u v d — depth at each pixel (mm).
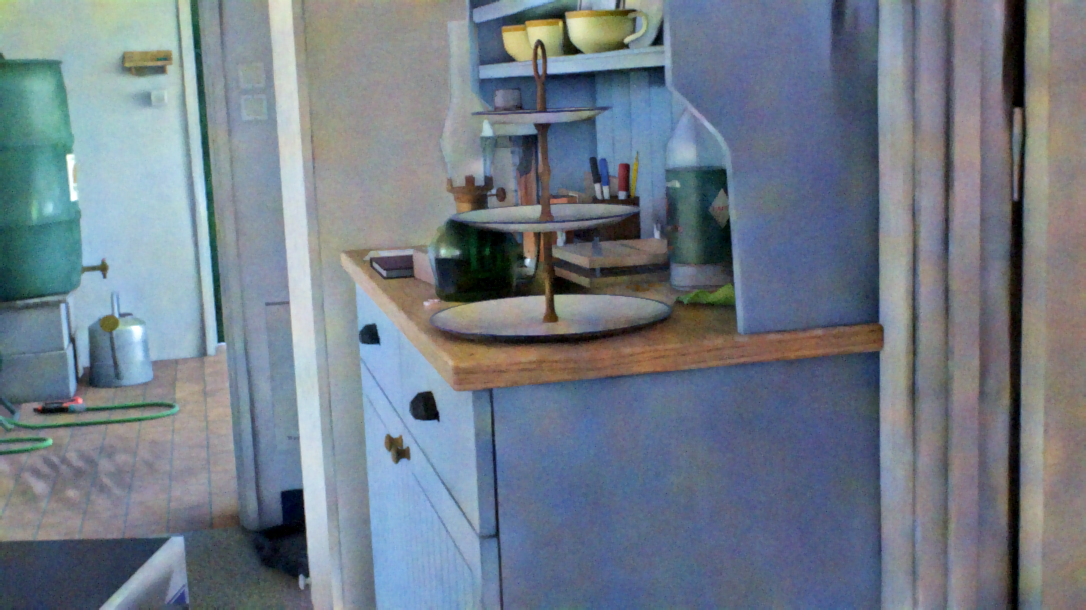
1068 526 1347
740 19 1321
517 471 1330
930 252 1317
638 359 1331
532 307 1575
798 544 1417
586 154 2298
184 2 5852
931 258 1318
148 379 5595
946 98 1298
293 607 3065
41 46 5747
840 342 1383
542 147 1445
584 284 1740
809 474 1408
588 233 2111
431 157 2293
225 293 3561
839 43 1350
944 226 1317
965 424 1341
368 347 2135
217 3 3404
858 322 1398
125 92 5856
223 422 4838
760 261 1362
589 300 1584
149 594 2162
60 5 5743
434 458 1569
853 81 1359
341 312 2292
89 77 5811
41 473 4271
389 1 2240
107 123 5855
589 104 2287
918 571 1367
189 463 4313
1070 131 1285
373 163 2270
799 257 1371
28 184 5200
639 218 1999
